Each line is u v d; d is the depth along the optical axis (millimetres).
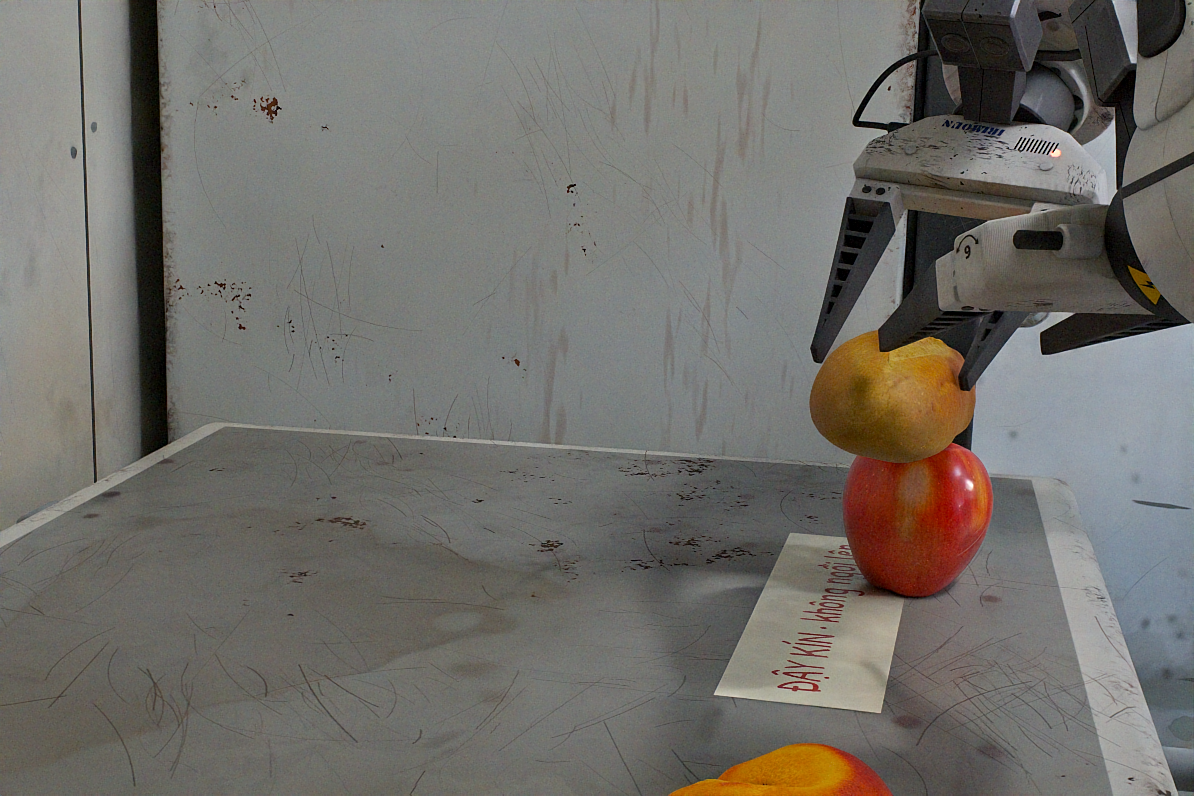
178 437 1320
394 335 1273
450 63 1227
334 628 805
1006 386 1820
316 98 1249
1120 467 1814
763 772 518
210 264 1288
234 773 644
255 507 1007
